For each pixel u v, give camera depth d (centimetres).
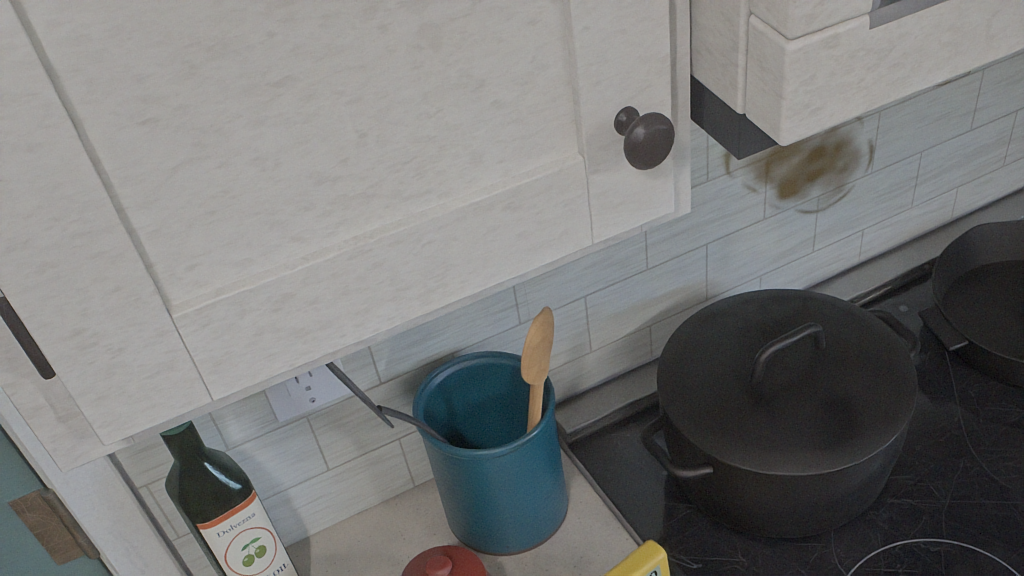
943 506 114.0
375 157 52.9
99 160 45.8
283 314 55.0
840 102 58.5
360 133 51.6
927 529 112.3
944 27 59.1
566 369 117.2
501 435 113.4
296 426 101.7
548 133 57.5
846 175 121.4
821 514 107.5
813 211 122.3
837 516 109.2
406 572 99.1
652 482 116.0
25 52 41.0
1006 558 110.1
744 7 55.8
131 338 51.2
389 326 59.3
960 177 133.6
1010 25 62.0
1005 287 133.6
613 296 113.6
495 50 52.6
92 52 42.9
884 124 119.2
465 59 52.0
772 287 127.5
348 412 104.1
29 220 45.1
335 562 110.6
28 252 46.0
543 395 104.2
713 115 62.8
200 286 52.3
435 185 55.8
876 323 112.7
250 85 47.2
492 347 108.9
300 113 49.3
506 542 108.3
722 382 106.2
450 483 102.5
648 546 100.6
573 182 59.7
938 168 129.9
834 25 55.0
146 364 52.6
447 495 104.9
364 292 56.9
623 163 60.7
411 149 53.7
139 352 52.0
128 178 47.0
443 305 60.4
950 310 131.2
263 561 99.2
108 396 52.6
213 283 52.6
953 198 135.7
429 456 102.4
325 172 51.9
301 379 97.5
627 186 62.0
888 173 125.3
